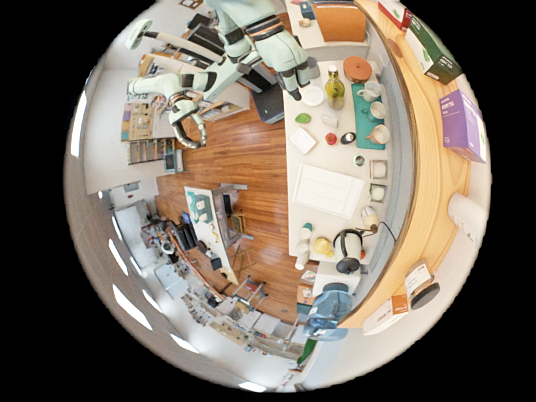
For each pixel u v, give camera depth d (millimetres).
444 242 82
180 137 370
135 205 4218
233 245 2530
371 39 297
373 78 431
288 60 147
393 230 434
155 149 2376
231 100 1410
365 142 536
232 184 2087
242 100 1598
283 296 2289
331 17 248
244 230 2266
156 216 5607
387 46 86
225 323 2485
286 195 1778
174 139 2964
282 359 1074
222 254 1530
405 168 378
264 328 2255
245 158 1953
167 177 3608
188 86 600
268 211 1952
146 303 1184
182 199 3241
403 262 136
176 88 294
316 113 614
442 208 93
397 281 139
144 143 2189
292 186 747
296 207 760
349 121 553
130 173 1873
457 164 65
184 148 2729
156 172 2627
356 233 616
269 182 1852
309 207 726
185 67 738
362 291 551
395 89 331
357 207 610
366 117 507
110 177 1289
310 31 473
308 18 415
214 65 679
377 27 71
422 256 113
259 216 2046
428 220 111
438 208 98
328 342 645
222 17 200
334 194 648
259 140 1798
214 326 2215
